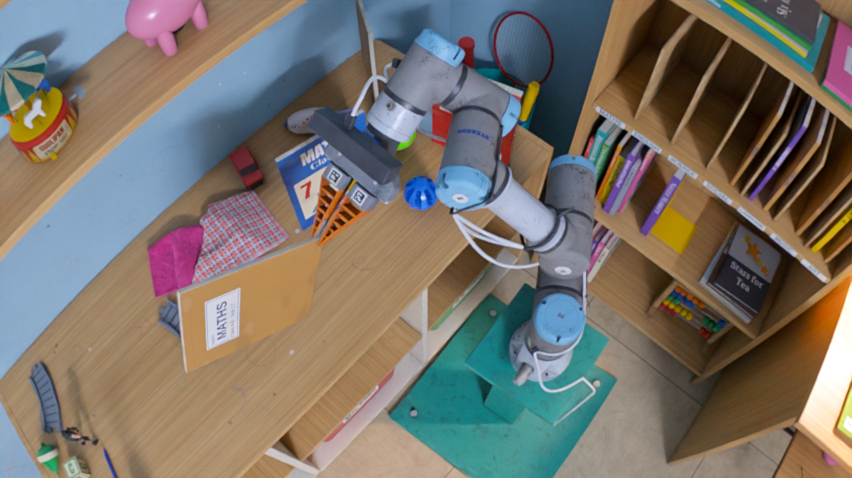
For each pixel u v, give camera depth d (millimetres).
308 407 970
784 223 936
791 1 718
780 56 702
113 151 959
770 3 708
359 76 1346
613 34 922
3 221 641
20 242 867
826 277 878
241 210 1149
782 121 899
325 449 1412
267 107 1259
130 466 896
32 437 908
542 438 1474
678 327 1529
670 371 1561
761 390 1103
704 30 1037
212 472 899
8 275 875
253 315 777
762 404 1039
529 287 1181
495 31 1502
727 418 1205
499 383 1082
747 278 1201
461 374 1575
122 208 1063
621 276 1617
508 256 1682
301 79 1293
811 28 685
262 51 1131
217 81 1081
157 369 995
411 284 1078
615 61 1042
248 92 1177
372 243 1122
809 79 681
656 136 1039
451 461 1452
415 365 1526
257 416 954
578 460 1448
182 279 1062
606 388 1536
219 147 1208
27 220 643
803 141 881
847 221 790
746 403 1145
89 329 1033
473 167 637
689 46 1098
